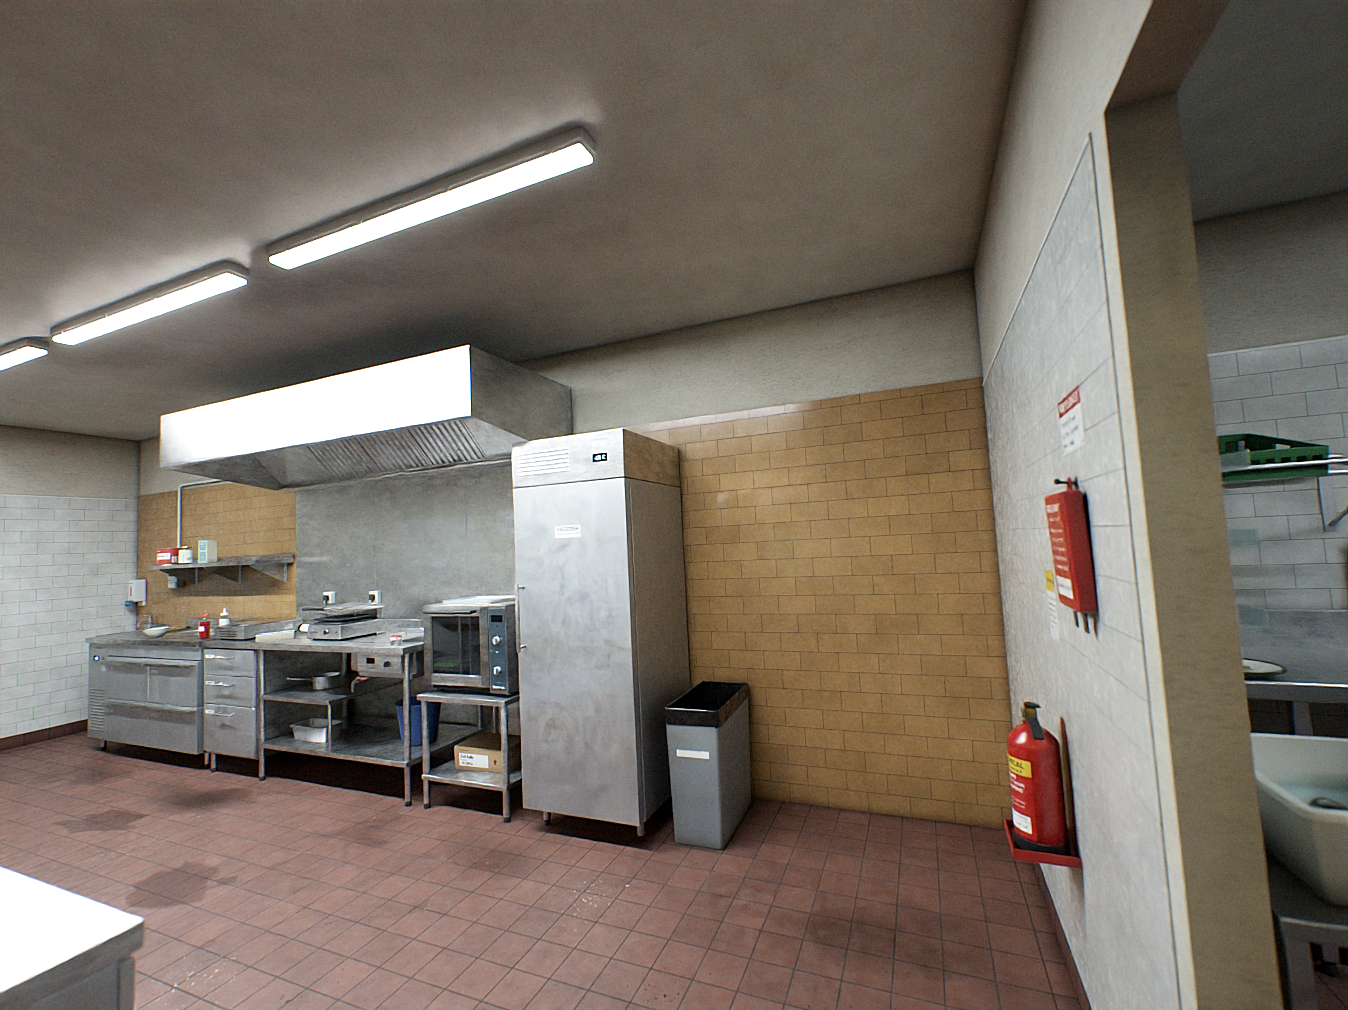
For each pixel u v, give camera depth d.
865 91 1.680
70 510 5.198
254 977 1.971
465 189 1.939
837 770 2.993
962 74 1.636
